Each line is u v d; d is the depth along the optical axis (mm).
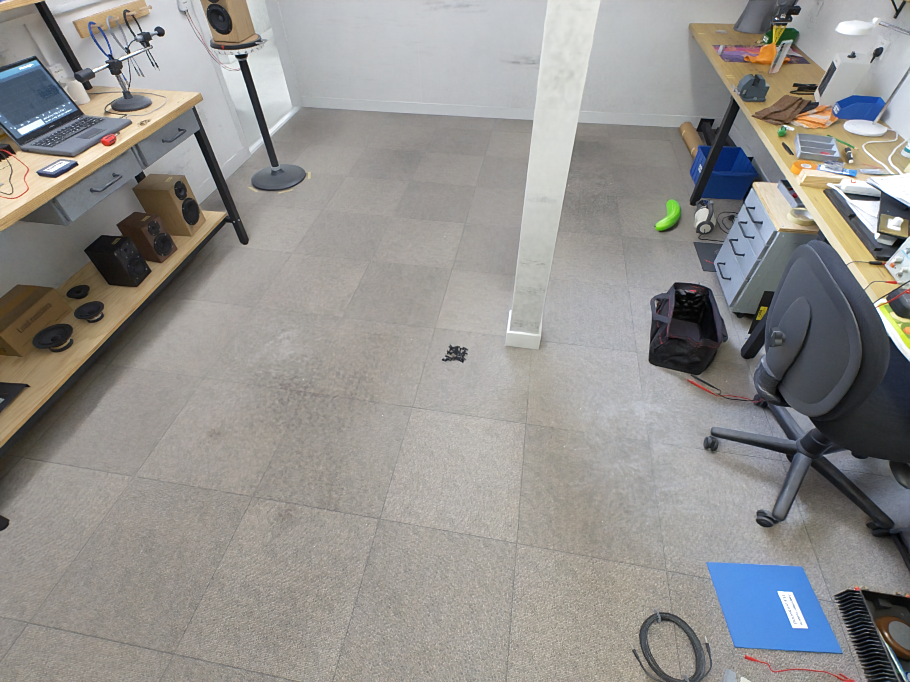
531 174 1603
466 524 1644
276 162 3358
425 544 1598
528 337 2172
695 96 3815
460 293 2519
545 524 1640
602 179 3382
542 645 1391
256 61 5459
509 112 4148
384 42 3934
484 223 2999
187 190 2511
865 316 1059
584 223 2982
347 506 1696
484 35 3766
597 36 3636
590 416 1953
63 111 1953
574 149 3733
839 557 1556
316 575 1535
